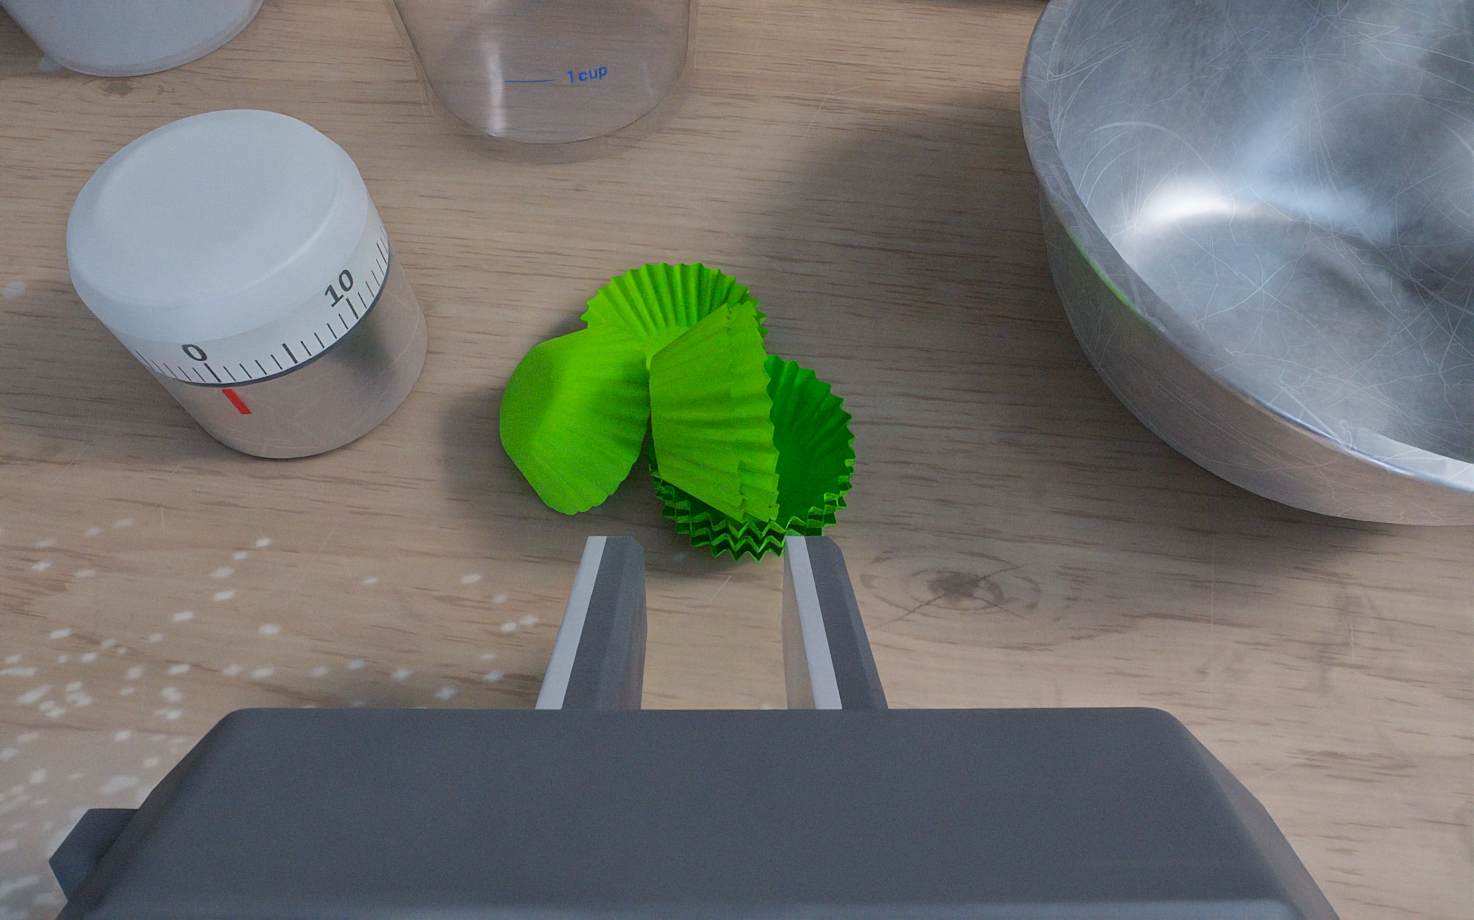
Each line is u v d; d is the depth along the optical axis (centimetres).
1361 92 24.2
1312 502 18.0
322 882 7.0
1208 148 25.4
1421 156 24.1
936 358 23.7
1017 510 21.5
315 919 6.7
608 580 13.4
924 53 29.6
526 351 23.9
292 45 30.1
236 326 17.8
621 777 7.9
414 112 28.4
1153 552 21.0
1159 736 8.4
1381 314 24.1
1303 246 25.3
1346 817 18.1
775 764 8.1
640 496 21.8
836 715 8.6
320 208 18.4
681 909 6.8
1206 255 25.2
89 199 18.4
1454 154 23.7
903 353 23.7
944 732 8.4
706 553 21.1
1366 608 20.2
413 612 20.4
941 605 20.4
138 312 17.5
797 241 25.6
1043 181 17.5
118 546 21.3
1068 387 23.2
